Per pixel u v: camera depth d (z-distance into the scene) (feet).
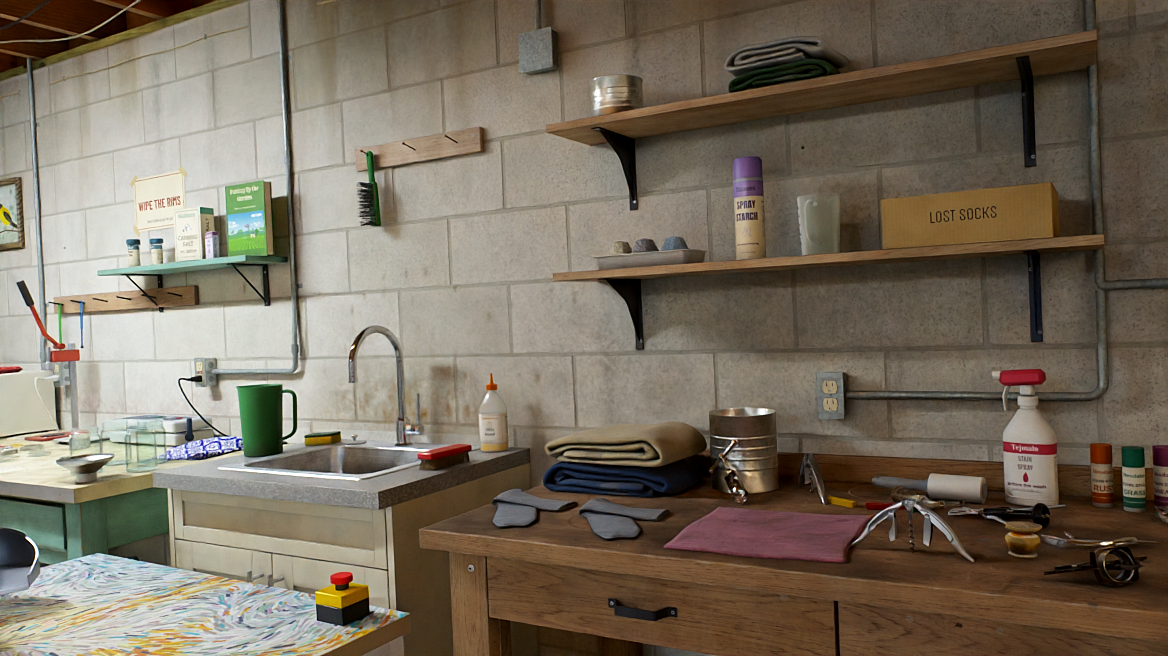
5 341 12.279
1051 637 3.873
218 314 9.956
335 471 8.451
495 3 7.897
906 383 6.218
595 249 7.455
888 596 4.090
